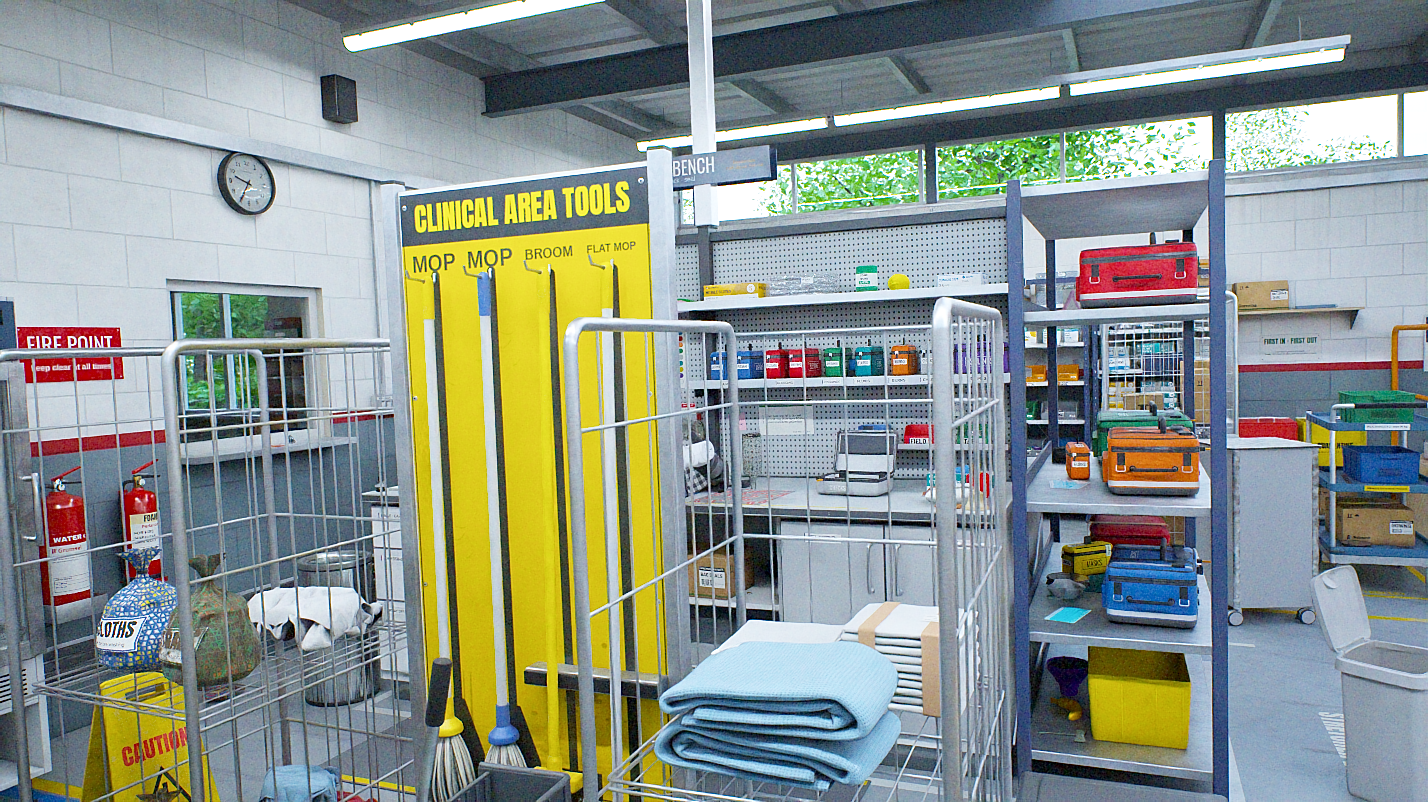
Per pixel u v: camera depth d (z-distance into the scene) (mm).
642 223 2032
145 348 2415
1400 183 6912
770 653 1723
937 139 8179
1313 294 7168
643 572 2088
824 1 5653
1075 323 3666
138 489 4028
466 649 2290
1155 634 2942
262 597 2054
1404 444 5694
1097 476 3489
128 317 4117
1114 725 3065
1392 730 2832
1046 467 3784
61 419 3854
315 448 5053
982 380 1714
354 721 3872
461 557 2277
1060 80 6194
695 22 4027
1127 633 2963
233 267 4603
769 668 1645
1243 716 3591
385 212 2280
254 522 4697
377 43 4710
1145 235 7583
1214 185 2696
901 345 3616
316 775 2530
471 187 2194
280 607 2424
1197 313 2771
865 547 3198
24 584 3161
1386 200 6952
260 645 2162
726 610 4131
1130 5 4879
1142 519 3893
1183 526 5490
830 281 3728
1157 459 2984
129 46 4135
